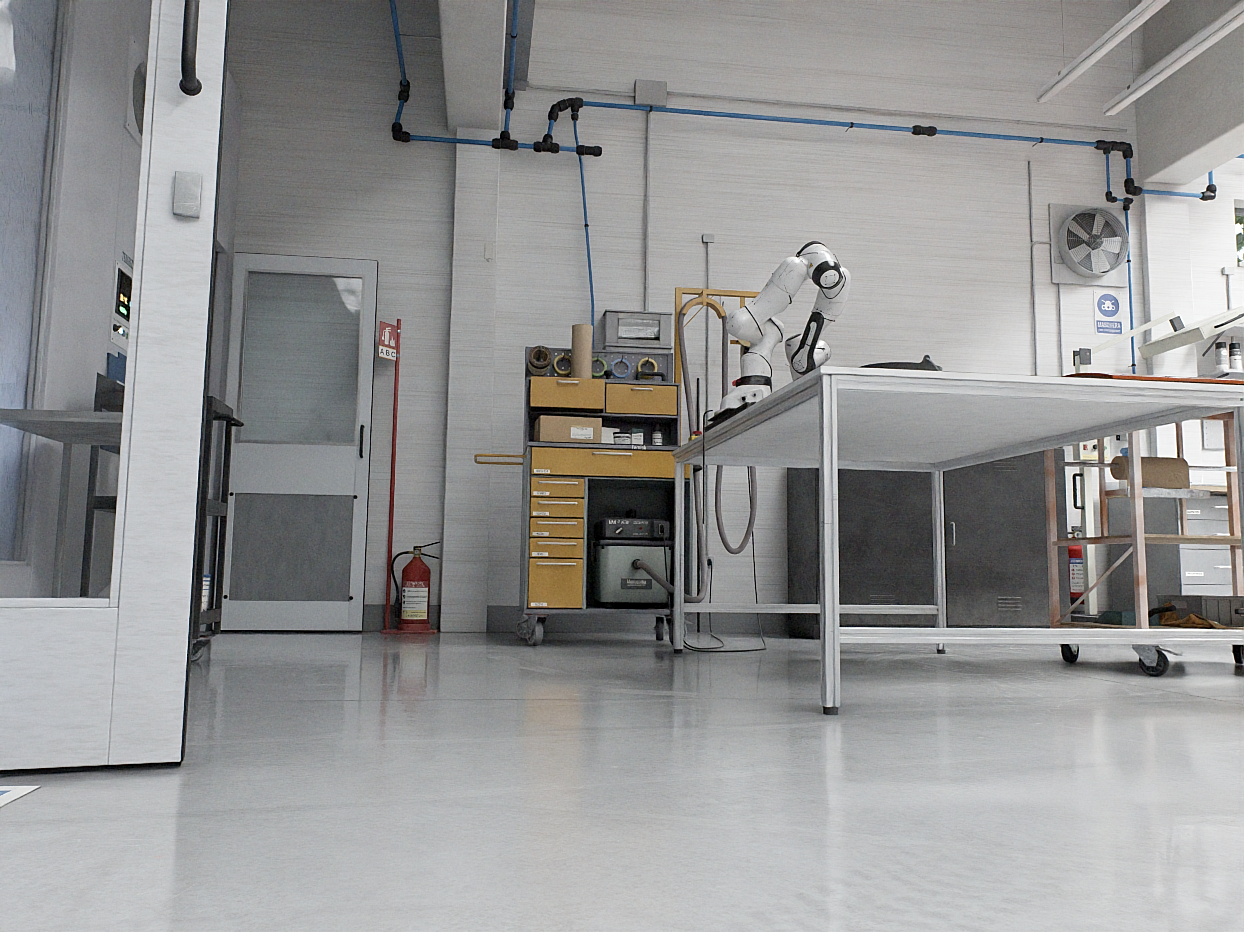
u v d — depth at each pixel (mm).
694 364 5976
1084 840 1324
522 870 1157
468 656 3991
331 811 1424
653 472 4646
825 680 2480
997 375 2629
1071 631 2592
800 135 6239
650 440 5218
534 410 4978
